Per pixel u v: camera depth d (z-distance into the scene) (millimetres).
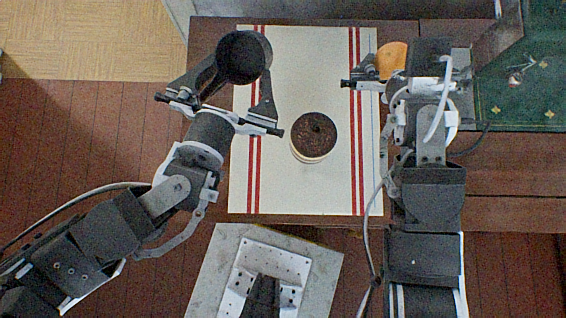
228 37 455
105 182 1389
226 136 402
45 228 1351
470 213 625
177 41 1514
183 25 927
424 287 367
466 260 1345
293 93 667
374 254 1345
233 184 630
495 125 657
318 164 640
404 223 348
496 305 1314
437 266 341
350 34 693
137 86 1471
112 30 1521
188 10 861
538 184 637
